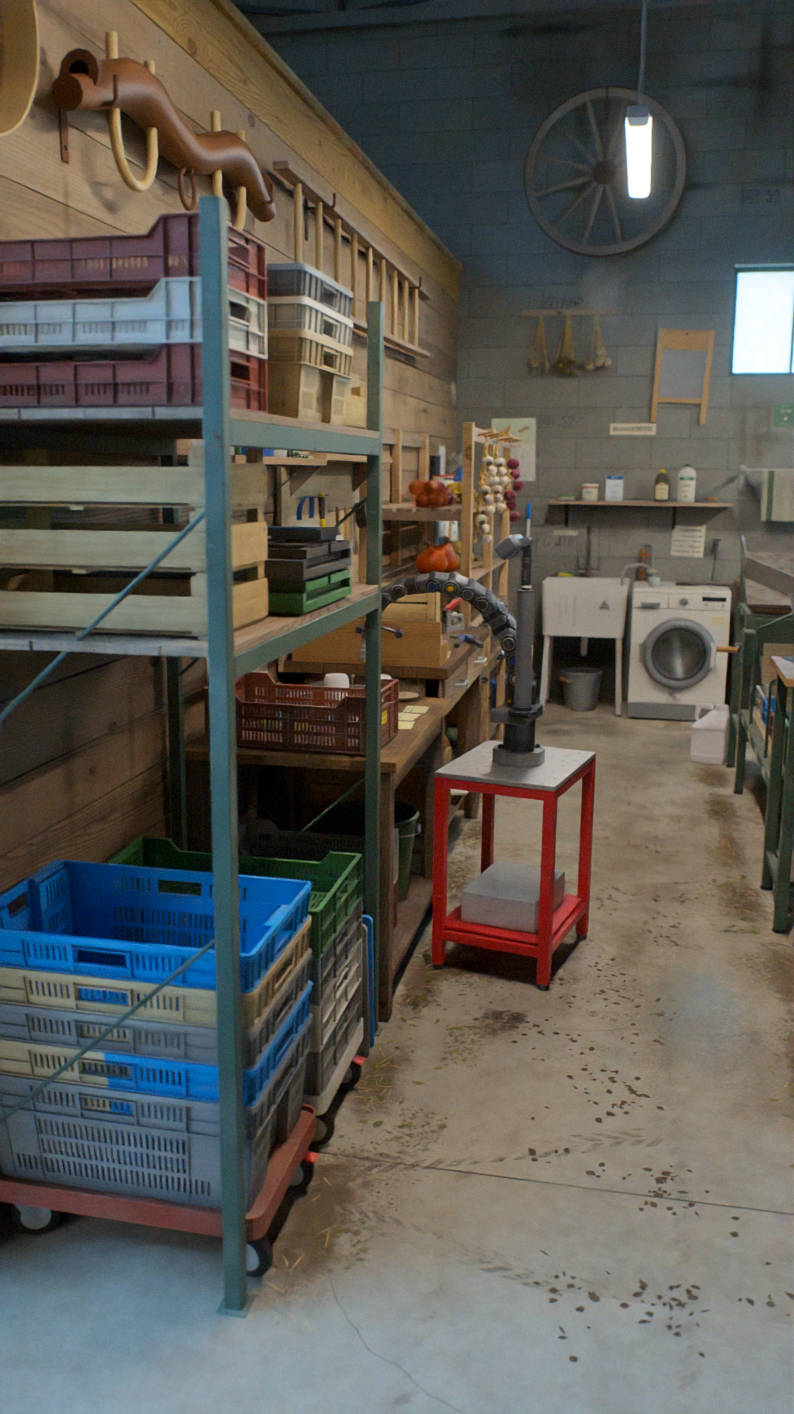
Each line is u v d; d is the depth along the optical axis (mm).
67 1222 2415
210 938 2513
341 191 4766
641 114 4502
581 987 3556
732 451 7597
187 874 2506
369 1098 2910
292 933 2358
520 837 5024
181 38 3101
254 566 2235
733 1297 2205
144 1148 2217
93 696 2799
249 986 2097
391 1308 2173
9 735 2427
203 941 2515
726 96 7202
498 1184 2561
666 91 7271
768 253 7321
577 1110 2864
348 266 4942
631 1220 2437
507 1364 2035
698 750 6327
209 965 2102
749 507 7640
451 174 7647
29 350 1988
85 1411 1921
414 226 6249
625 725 7281
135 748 3056
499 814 5361
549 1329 2121
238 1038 2064
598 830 5130
